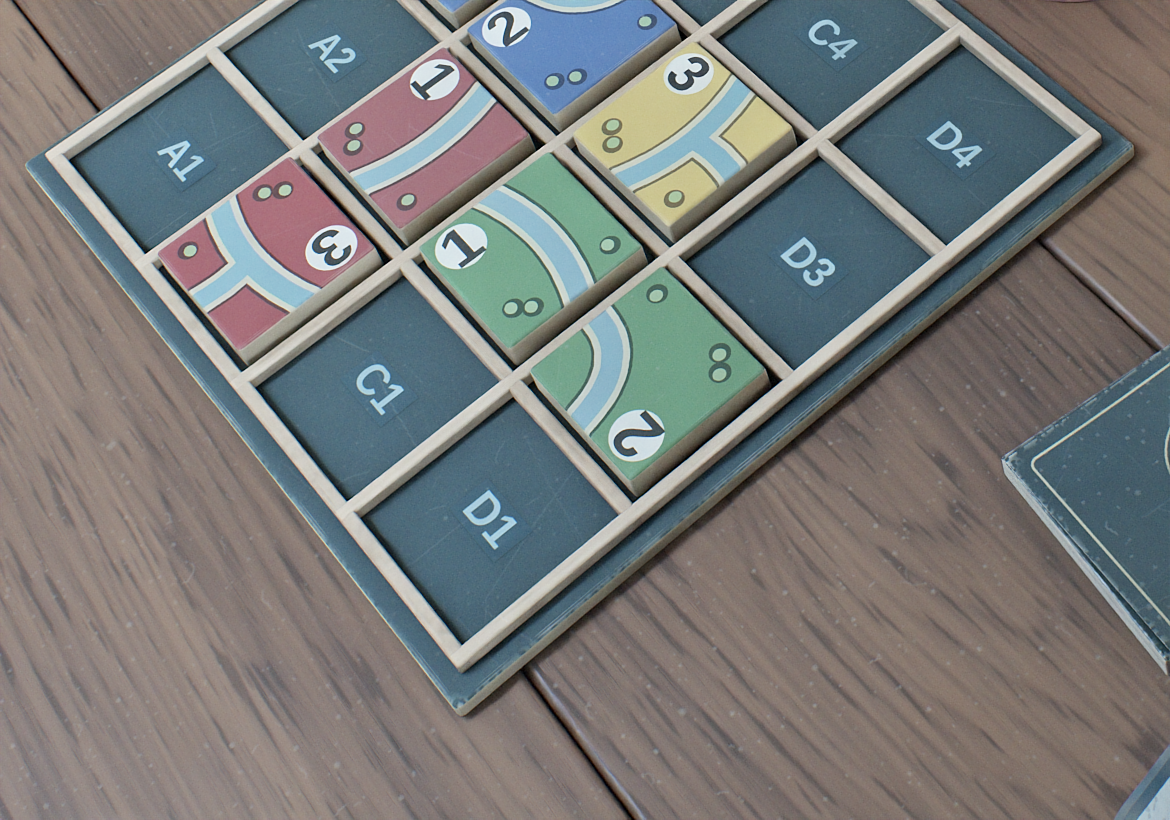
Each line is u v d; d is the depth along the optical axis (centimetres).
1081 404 60.3
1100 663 57.1
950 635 58.1
